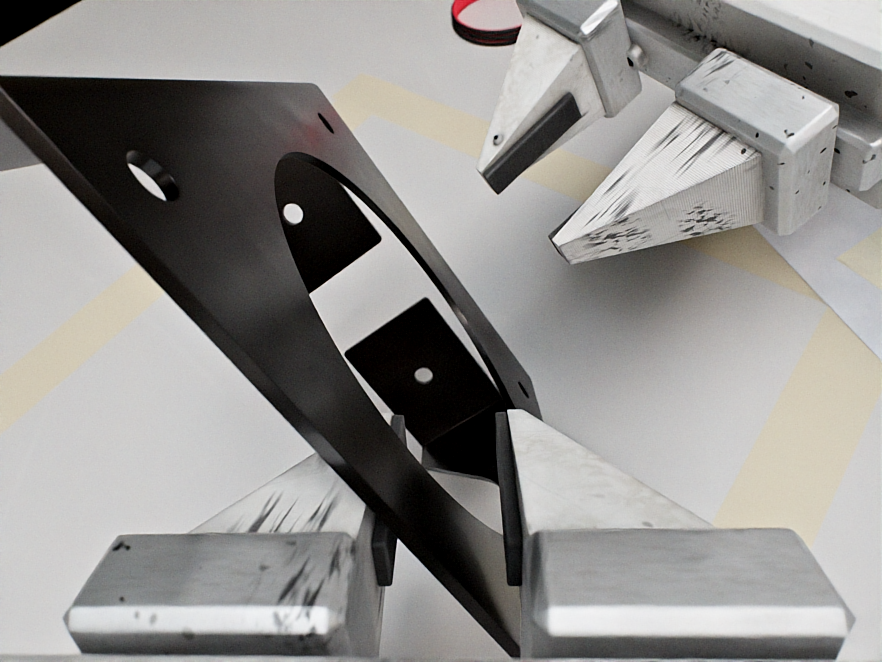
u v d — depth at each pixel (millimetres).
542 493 72
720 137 108
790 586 52
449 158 392
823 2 98
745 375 283
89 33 540
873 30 92
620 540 57
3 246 392
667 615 51
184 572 58
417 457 278
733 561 54
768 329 295
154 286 357
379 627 78
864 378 275
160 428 302
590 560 56
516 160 144
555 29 137
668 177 113
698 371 287
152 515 277
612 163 372
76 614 55
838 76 99
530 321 313
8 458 302
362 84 448
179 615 54
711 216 119
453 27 473
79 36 539
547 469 77
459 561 76
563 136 149
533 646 54
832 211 331
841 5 96
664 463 264
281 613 53
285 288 76
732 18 111
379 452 73
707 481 257
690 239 332
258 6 533
